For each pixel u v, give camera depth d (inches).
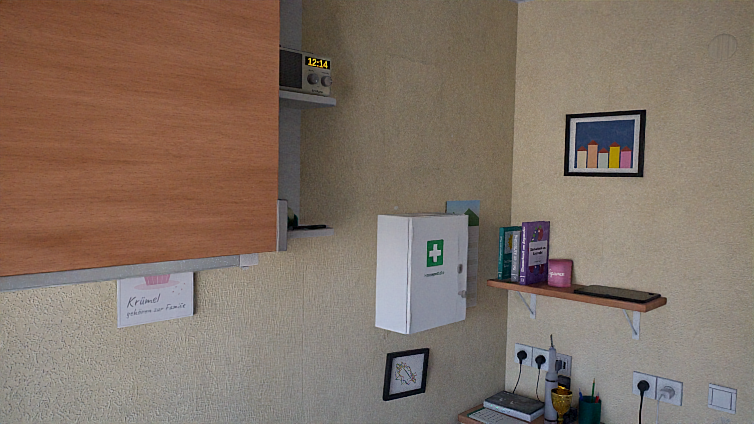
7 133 35.17
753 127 74.35
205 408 60.07
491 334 97.07
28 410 48.41
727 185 76.59
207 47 44.06
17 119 35.49
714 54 77.05
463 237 80.00
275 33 48.30
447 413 89.68
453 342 89.70
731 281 76.62
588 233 89.85
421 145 81.67
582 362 91.19
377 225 76.23
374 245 76.21
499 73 94.24
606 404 88.76
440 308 77.30
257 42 47.13
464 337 91.68
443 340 87.88
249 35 46.57
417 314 74.02
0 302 46.52
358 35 72.04
